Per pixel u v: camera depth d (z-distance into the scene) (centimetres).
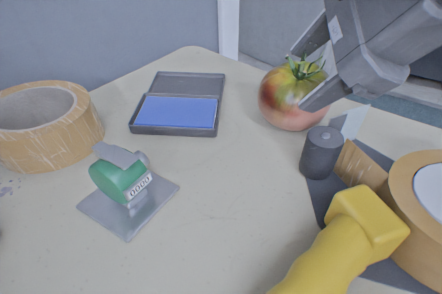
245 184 29.0
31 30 37.7
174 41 56.0
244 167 30.6
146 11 48.6
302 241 24.5
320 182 28.8
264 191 28.3
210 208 27.0
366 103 167.6
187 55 49.6
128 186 23.7
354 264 19.3
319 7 157.9
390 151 32.0
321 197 27.5
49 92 34.1
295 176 29.6
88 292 22.2
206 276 22.6
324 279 18.1
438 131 34.2
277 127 35.4
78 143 30.7
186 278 22.5
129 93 41.4
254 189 28.5
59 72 42.2
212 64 47.3
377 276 22.5
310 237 24.8
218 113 35.1
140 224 25.5
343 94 26.5
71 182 29.7
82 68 44.4
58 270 23.4
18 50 37.5
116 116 37.5
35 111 35.0
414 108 162.8
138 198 26.8
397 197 21.6
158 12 50.5
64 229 25.9
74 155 31.1
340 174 28.8
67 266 23.6
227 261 23.4
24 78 39.3
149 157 32.0
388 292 21.9
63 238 25.3
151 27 50.6
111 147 23.4
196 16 57.8
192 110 35.9
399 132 34.2
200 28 60.1
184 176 29.9
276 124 32.7
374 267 22.9
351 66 22.1
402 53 21.7
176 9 53.2
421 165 23.8
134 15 47.2
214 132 33.4
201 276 22.6
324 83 25.7
